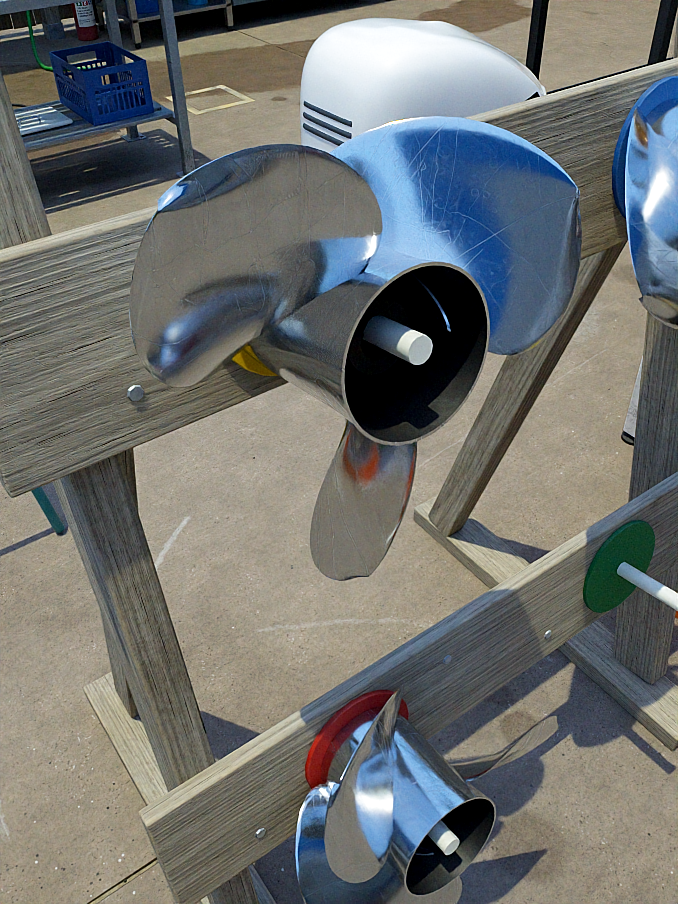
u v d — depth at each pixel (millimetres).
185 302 496
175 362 547
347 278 534
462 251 607
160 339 515
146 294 476
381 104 2412
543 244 619
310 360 553
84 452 621
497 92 2578
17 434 585
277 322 571
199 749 860
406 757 897
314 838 919
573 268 638
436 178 598
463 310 588
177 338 523
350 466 592
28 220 552
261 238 480
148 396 633
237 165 444
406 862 830
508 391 1421
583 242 858
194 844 883
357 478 610
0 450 582
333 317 529
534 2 3214
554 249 623
